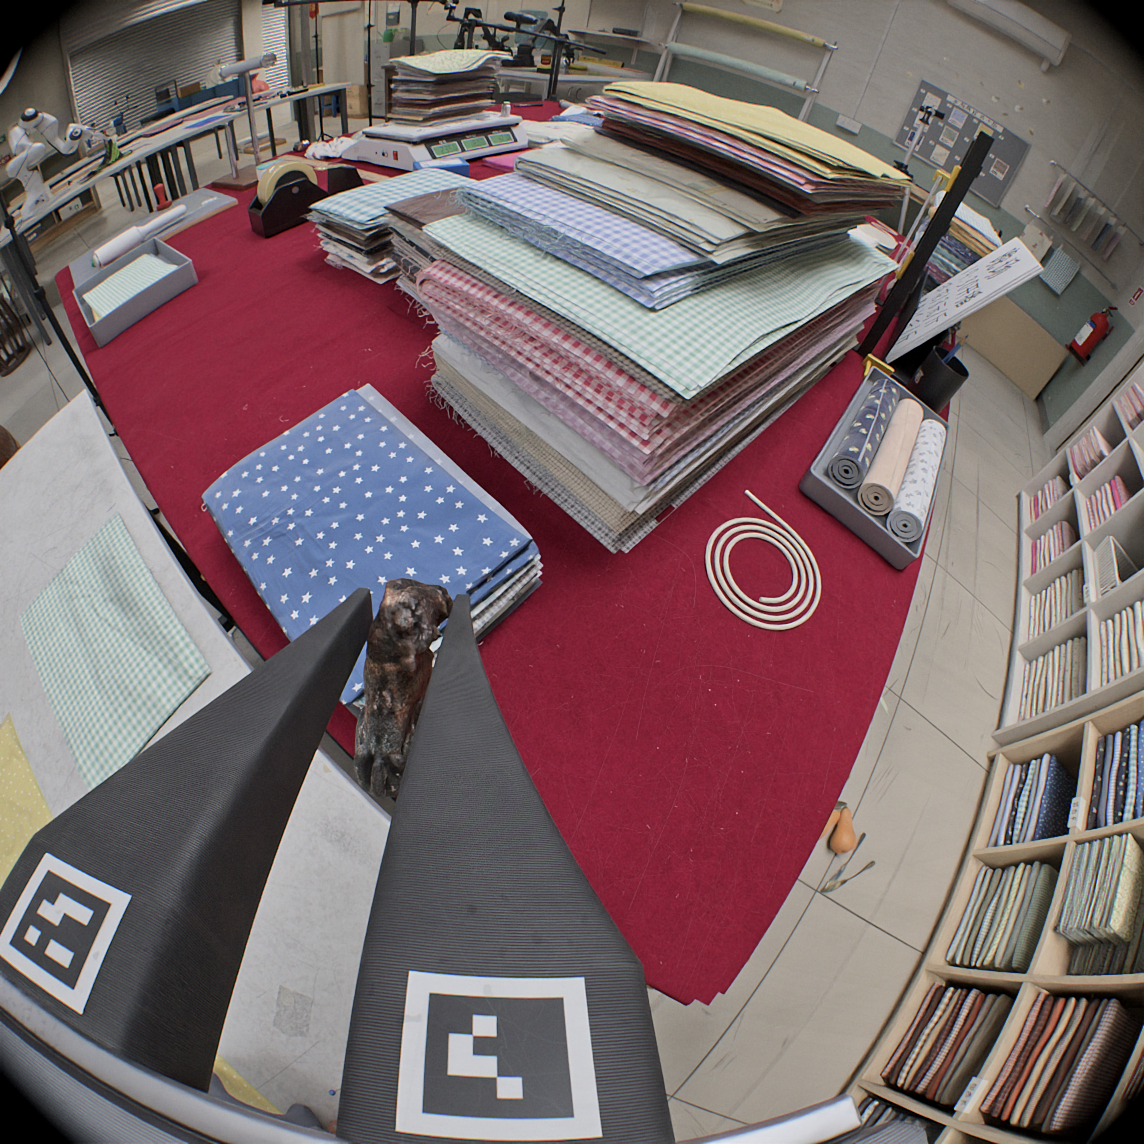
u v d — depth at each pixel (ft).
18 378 4.409
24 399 4.210
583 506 1.288
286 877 0.796
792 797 1.031
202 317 1.601
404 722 0.394
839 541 1.432
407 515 1.022
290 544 0.939
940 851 3.256
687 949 0.838
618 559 1.279
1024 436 7.147
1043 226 5.677
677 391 0.805
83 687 0.849
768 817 1.002
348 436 1.116
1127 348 4.790
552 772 1.000
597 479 1.142
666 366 0.827
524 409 1.201
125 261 1.717
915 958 2.746
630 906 0.877
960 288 1.870
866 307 1.683
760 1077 2.234
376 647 0.362
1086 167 3.889
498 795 0.212
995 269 1.614
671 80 8.434
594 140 1.043
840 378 1.914
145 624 0.972
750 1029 2.464
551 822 0.203
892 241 2.876
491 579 0.993
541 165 0.988
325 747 3.132
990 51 3.472
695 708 1.113
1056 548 4.492
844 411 1.733
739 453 1.545
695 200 0.933
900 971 2.690
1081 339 6.052
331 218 1.596
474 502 1.050
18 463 1.121
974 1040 1.606
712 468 1.490
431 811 0.197
